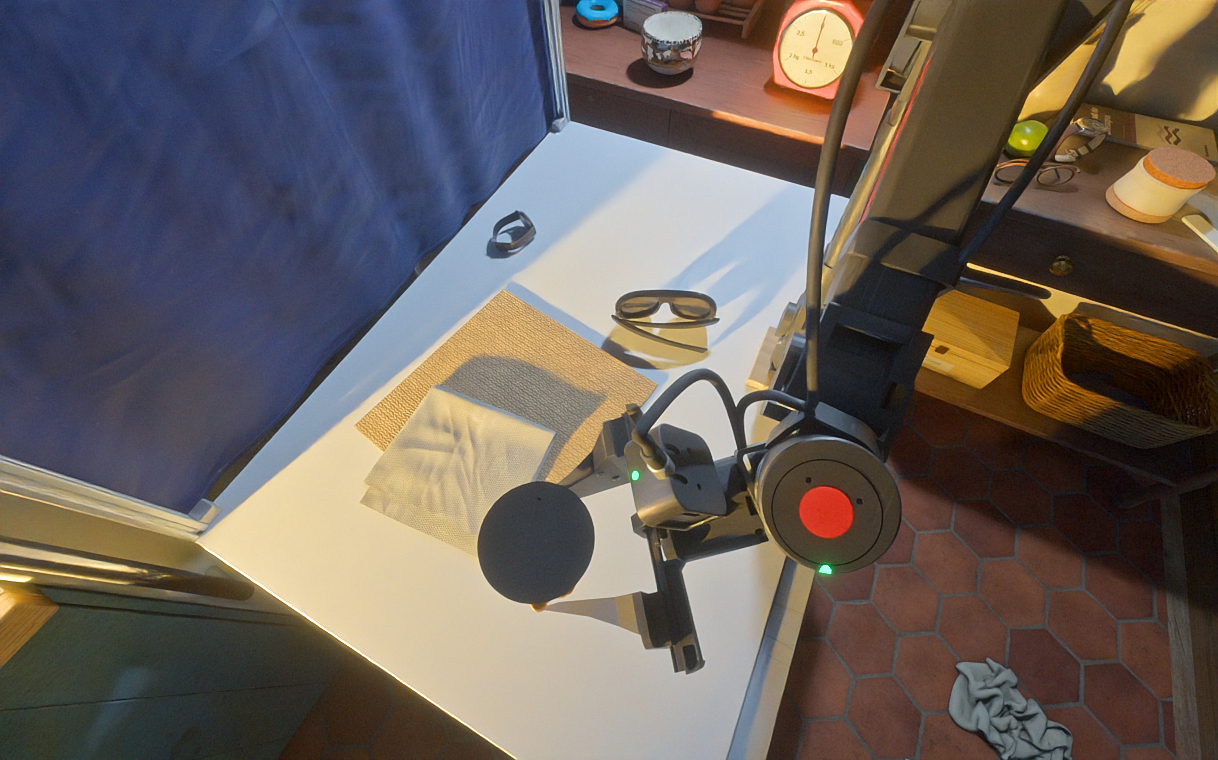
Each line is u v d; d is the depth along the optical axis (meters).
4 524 0.432
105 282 0.395
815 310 0.211
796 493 0.228
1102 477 1.400
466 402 0.594
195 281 0.459
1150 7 0.872
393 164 0.617
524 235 0.728
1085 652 1.179
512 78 0.758
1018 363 1.376
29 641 0.512
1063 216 0.838
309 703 1.042
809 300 0.209
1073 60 0.850
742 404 0.275
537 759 0.424
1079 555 1.293
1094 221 0.830
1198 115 0.950
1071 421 1.265
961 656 1.181
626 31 1.088
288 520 0.537
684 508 0.226
